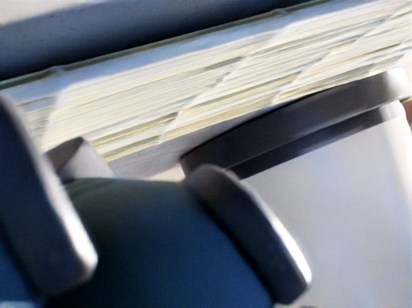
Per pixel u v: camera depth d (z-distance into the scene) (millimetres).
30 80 106
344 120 364
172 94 153
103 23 108
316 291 372
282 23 125
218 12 129
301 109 351
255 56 148
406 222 370
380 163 367
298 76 215
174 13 118
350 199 361
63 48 113
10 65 110
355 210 361
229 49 126
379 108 378
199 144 387
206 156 383
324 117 350
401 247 366
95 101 128
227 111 222
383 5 142
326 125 350
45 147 157
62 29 103
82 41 113
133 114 154
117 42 122
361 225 361
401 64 398
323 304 372
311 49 170
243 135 361
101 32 112
